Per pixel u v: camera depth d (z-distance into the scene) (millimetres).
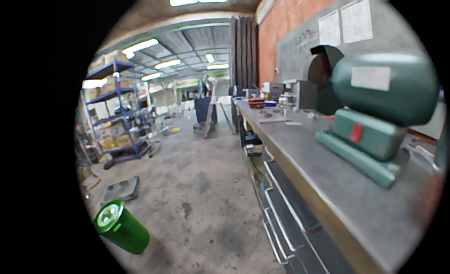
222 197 1104
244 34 1896
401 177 101
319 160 167
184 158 1760
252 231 780
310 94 227
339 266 112
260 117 420
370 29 297
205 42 3147
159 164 1544
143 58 2608
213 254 572
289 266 350
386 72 84
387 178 90
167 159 1701
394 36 207
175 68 5042
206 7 1546
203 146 2177
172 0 950
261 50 2048
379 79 96
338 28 474
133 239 372
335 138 189
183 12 1467
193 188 1179
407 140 224
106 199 636
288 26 1019
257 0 1549
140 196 896
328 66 231
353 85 140
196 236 680
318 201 116
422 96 52
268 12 1320
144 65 3100
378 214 69
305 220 232
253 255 595
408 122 83
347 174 132
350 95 159
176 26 1679
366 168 122
